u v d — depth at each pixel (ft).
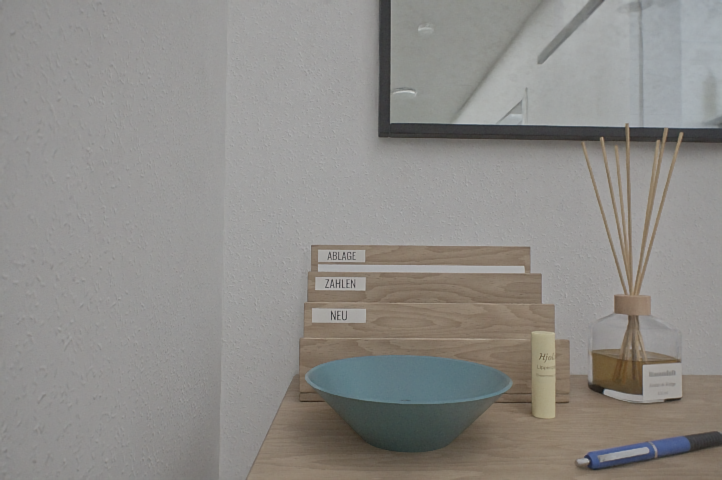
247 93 1.875
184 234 1.410
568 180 1.902
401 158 1.885
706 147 1.923
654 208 1.908
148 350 1.162
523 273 1.690
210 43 1.654
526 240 1.888
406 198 1.880
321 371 1.259
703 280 1.905
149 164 1.158
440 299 1.681
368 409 0.993
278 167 1.869
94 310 0.912
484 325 1.571
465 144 1.894
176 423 1.358
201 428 1.593
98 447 0.932
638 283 1.559
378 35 1.898
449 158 1.890
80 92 0.858
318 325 1.563
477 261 1.797
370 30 1.898
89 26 0.885
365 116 1.886
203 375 1.610
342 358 1.453
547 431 1.217
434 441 1.058
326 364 1.299
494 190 1.891
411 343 1.457
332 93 1.885
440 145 1.891
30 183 0.725
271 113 1.875
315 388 1.069
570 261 1.891
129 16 1.045
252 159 1.867
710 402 1.480
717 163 1.922
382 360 1.399
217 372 1.784
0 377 0.666
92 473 0.911
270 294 1.851
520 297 1.685
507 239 1.886
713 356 1.895
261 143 1.870
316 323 1.564
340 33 1.894
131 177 1.062
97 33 0.914
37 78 0.739
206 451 1.653
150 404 1.177
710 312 1.901
